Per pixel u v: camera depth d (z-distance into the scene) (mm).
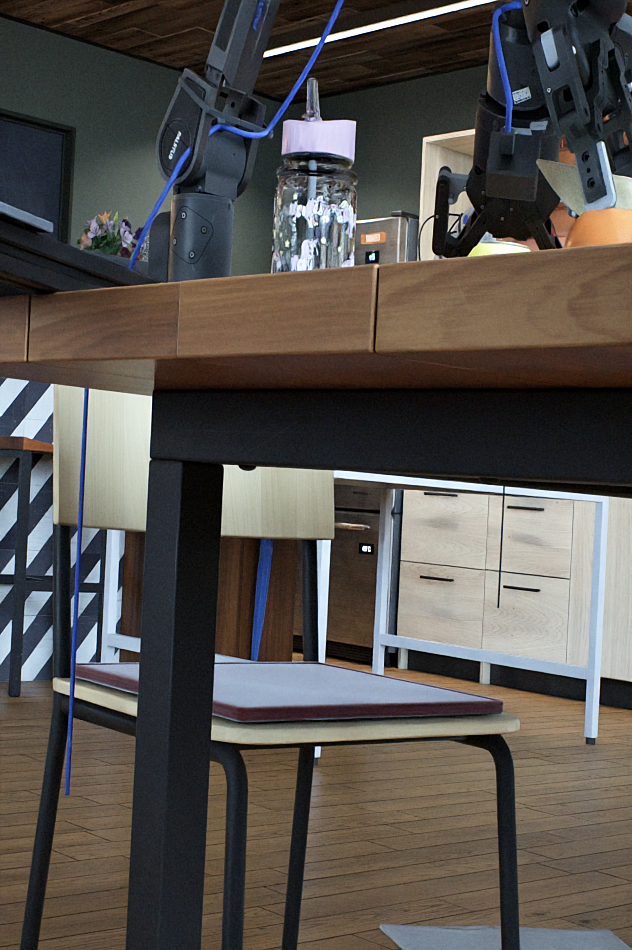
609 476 1022
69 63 8312
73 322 1150
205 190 1549
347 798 4207
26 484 5670
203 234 1547
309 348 954
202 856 1394
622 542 6718
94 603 6340
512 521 7178
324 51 8261
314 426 1237
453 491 6126
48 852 1801
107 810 3813
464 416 1119
